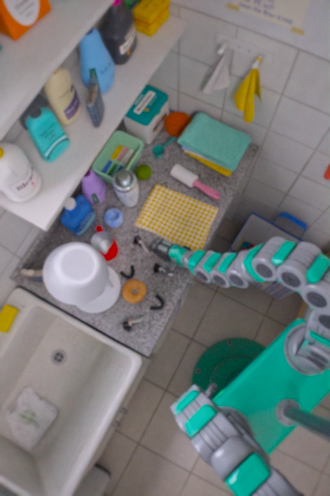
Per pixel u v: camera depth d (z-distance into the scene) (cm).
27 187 89.0
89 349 158.2
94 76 95.3
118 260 138.8
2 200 93.9
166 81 144.5
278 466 193.0
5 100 62.3
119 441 198.5
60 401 151.9
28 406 150.6
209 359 206.6
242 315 218.2
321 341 96.0
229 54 116.8
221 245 231.5
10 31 64.1
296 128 132.6
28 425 147.6
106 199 146.5
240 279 102.5
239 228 234.7
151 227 141.9
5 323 128.7
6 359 134.5
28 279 137.2
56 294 105.8
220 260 112.2
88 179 128.8
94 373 147.7
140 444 197.9
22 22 65.0
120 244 140.7
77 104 98.1
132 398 205.3
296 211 185.6
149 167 145.0
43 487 124.6
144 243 138.0
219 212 144.0
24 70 64.2
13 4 61.0
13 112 61.5
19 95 62.5
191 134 141.7
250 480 64.4
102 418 123.5
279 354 128.6
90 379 148.4
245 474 64.9
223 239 232.7
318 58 101.9
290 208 185.9
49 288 106.4
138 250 139.9
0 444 139.3
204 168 149.9
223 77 120.0
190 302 221.1
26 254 132.9
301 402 123.5
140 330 130.9
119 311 133.1
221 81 121.2
